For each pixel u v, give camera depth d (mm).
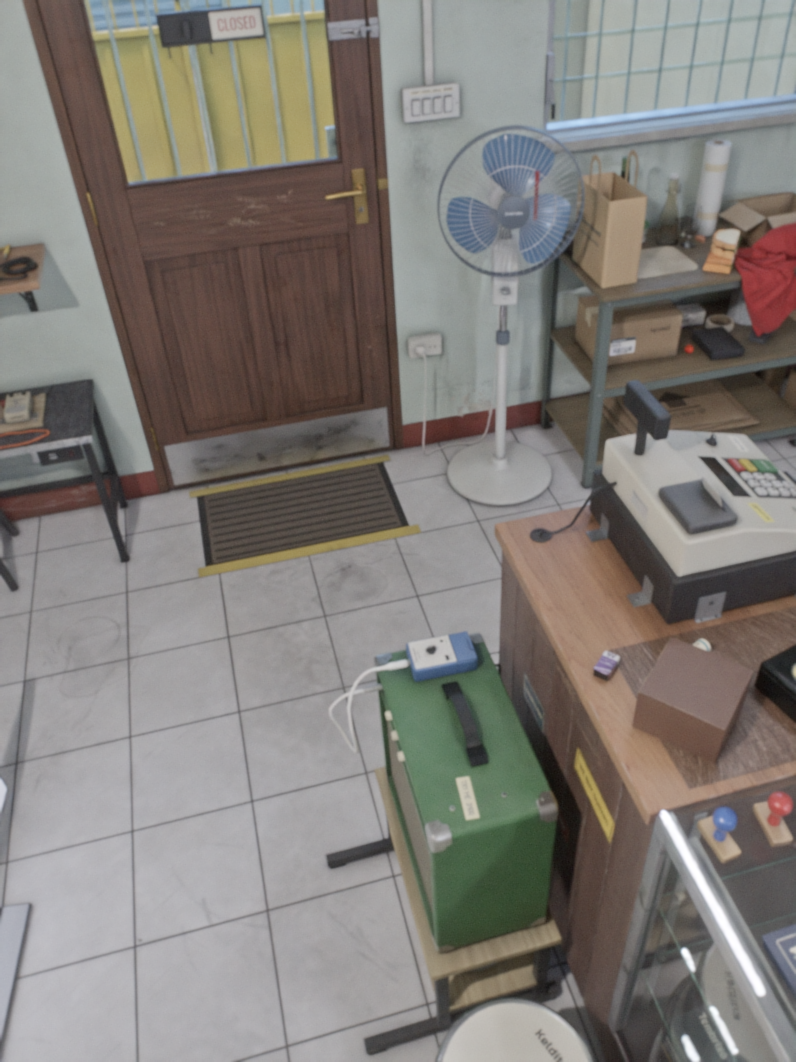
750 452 1634
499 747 1551
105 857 2199
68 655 2724
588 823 1540
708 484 1427
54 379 2957
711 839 1170
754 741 1305
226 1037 1870
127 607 2879
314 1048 1847
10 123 2470
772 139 3102
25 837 2250
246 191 2749
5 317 2791
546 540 1664
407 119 2705
